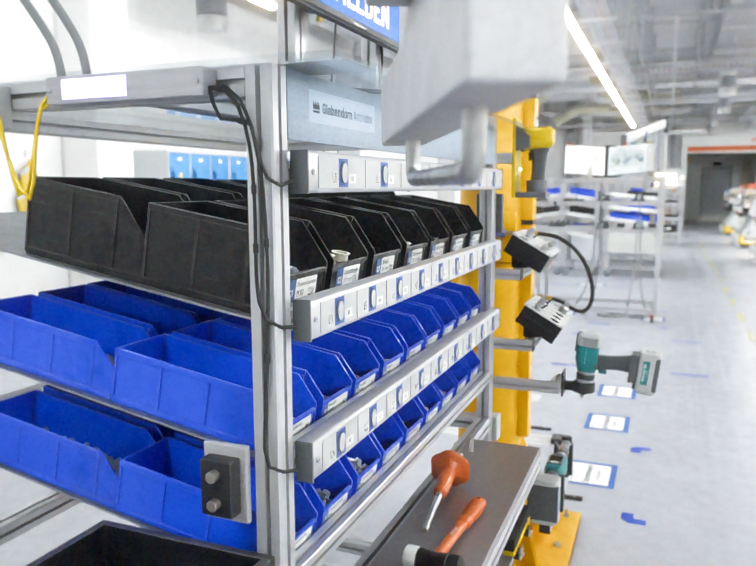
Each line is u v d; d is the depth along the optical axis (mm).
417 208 1766
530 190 2093
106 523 1079
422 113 496
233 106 1157
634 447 3836
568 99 22224
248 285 1015
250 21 10154
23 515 1521
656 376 2022
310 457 991
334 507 1211
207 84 907
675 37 9150
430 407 1766
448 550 1293
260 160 901
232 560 993
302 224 1129
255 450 973
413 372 1383
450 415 1740
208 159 8553
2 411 1273
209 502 956
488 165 2052
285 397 973
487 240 2080
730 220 21652
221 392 1047
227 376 1172
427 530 1390
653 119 24875
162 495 1105
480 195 2071
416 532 1396
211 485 966
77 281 7243
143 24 8120
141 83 933
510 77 342
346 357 1381
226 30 8003
